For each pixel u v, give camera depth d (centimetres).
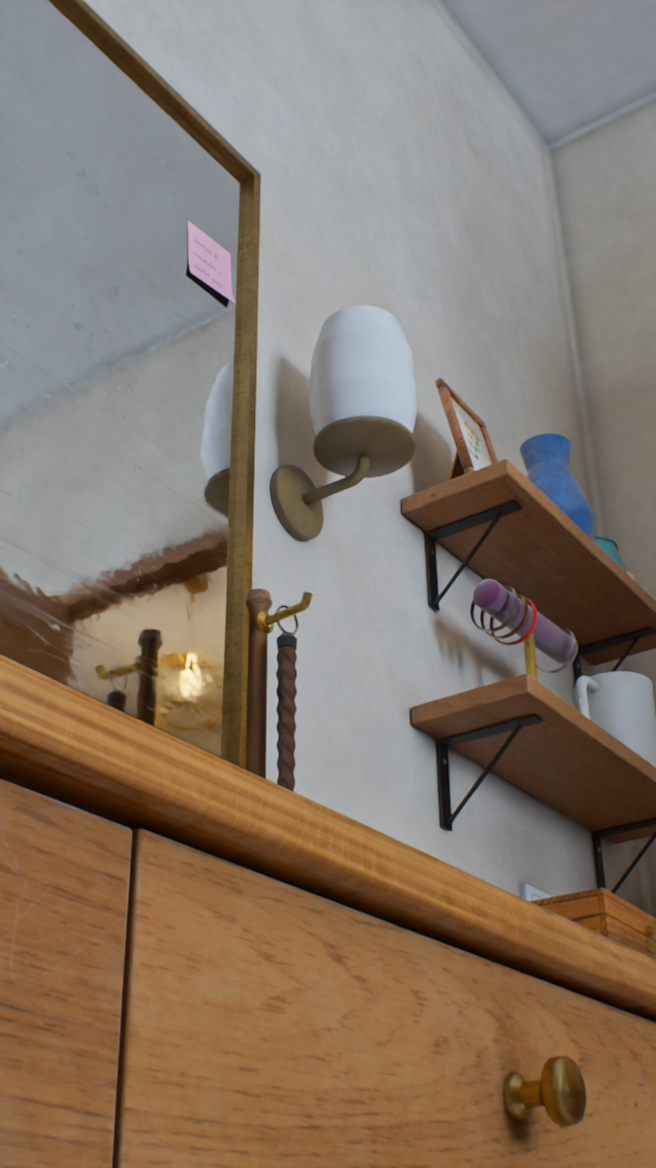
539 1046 63.4
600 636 203.6
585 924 134.4
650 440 237.0
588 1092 66.2
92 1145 38.7
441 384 178.6
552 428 232.4
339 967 51.8
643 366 244.7
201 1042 44.0
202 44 166.2
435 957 57.9
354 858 51.5
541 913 63.6
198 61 163.9
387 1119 51.3
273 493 146.5
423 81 232.1
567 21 255.5
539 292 250.1
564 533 176.7
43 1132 37.4
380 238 194.5
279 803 48.5
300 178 178.0
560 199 275.6
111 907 42.4
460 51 255.8
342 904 54.7
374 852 52.8
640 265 255.1
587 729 160.2
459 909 57.1
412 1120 52.7
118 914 42.6
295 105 183.9
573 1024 67.1
